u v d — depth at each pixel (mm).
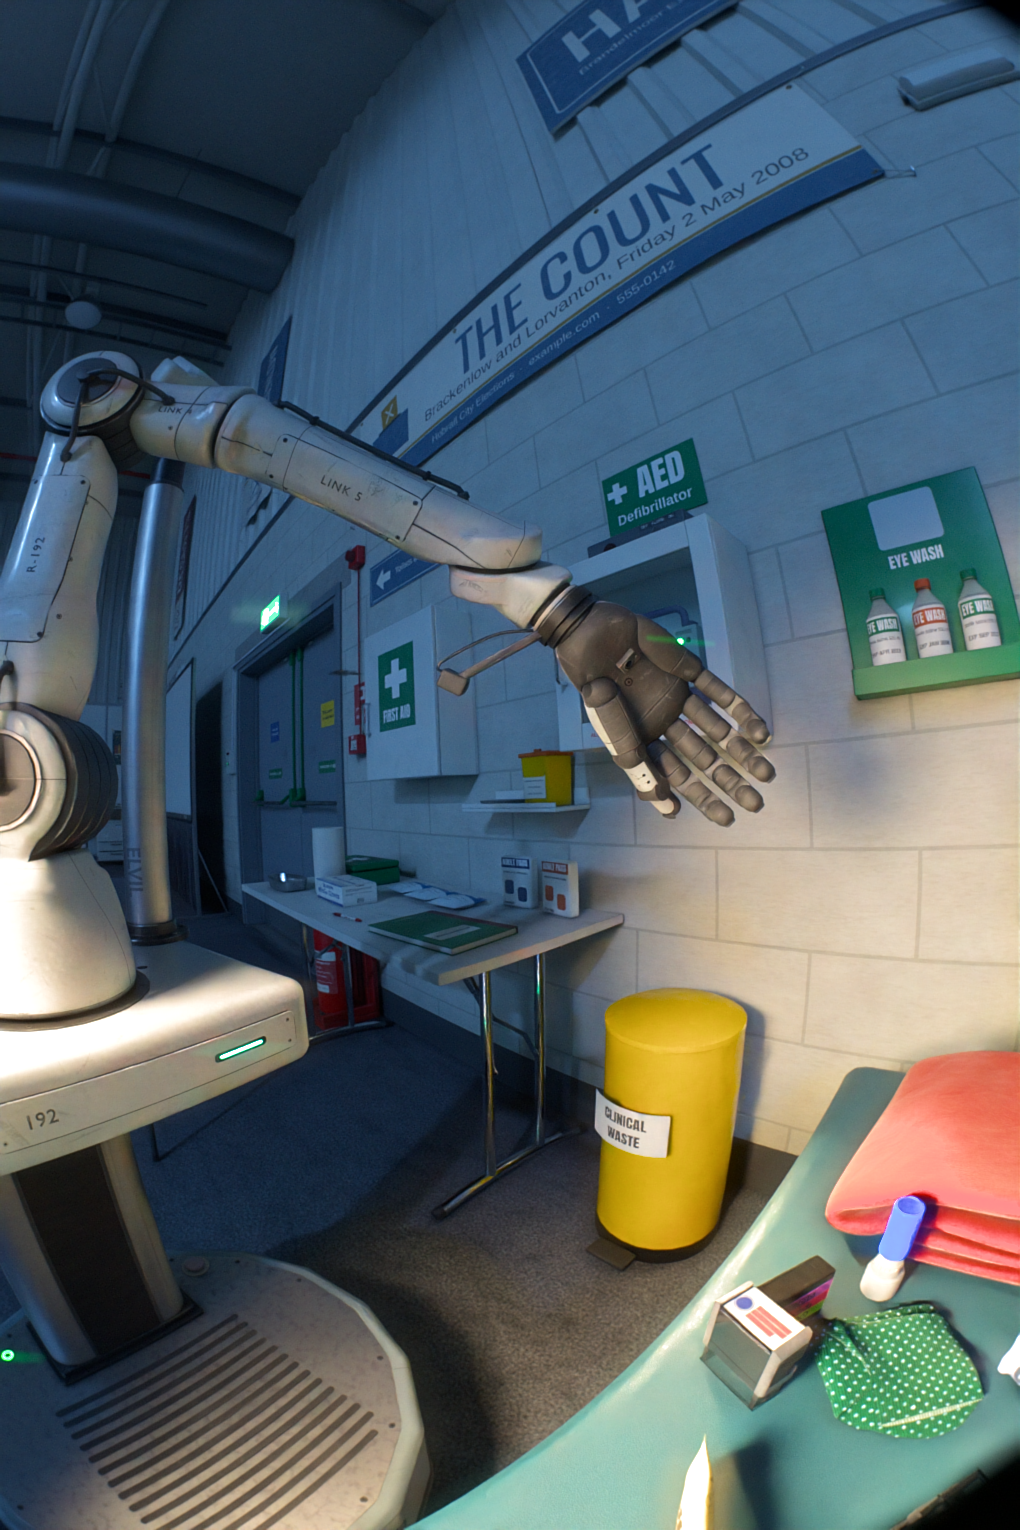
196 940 3482
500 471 1726
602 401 1366
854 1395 116
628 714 460
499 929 1170
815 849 939
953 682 672
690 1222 762
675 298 1130
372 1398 359
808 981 919
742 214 898
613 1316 635
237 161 3995
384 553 2344
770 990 984
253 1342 434
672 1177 780
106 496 378
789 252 847
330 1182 1110
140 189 3346
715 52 768
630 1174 824
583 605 438
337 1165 1186
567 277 1412
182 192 4265
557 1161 1175
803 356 887
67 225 3211
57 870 324
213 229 3945
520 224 1663
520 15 1473
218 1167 1125
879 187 610
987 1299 137
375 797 2346
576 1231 897
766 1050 968
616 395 1325
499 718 1720
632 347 1264
